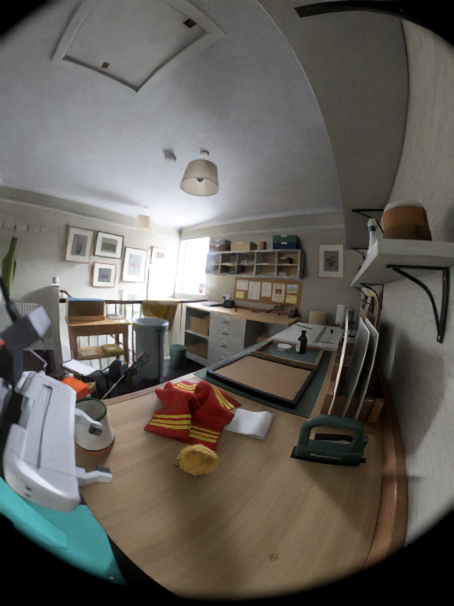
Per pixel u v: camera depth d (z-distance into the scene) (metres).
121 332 1.705
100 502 0.085
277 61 0.476
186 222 3.502
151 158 1.469
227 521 0.101
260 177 1.745
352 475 0.148
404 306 0.400
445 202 0.147
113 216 2.736
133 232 3.080
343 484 0.135
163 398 0.415
